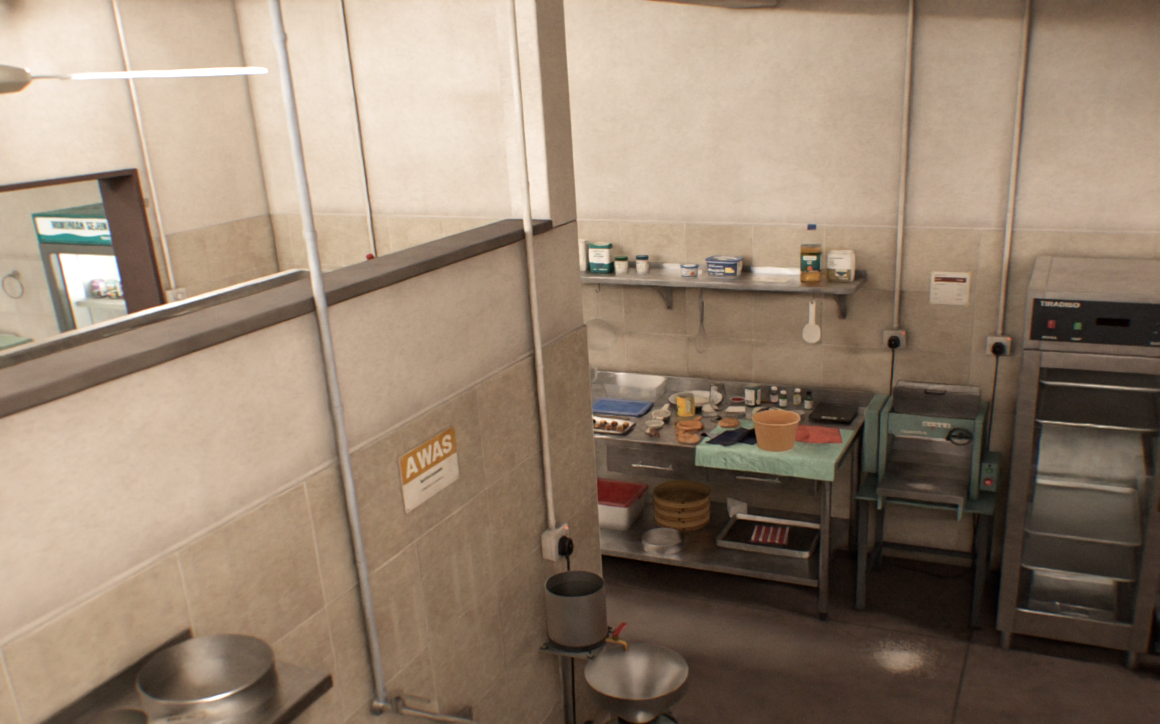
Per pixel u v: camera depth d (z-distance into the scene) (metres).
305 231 1.796
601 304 4.947
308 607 1.923
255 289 2.995
